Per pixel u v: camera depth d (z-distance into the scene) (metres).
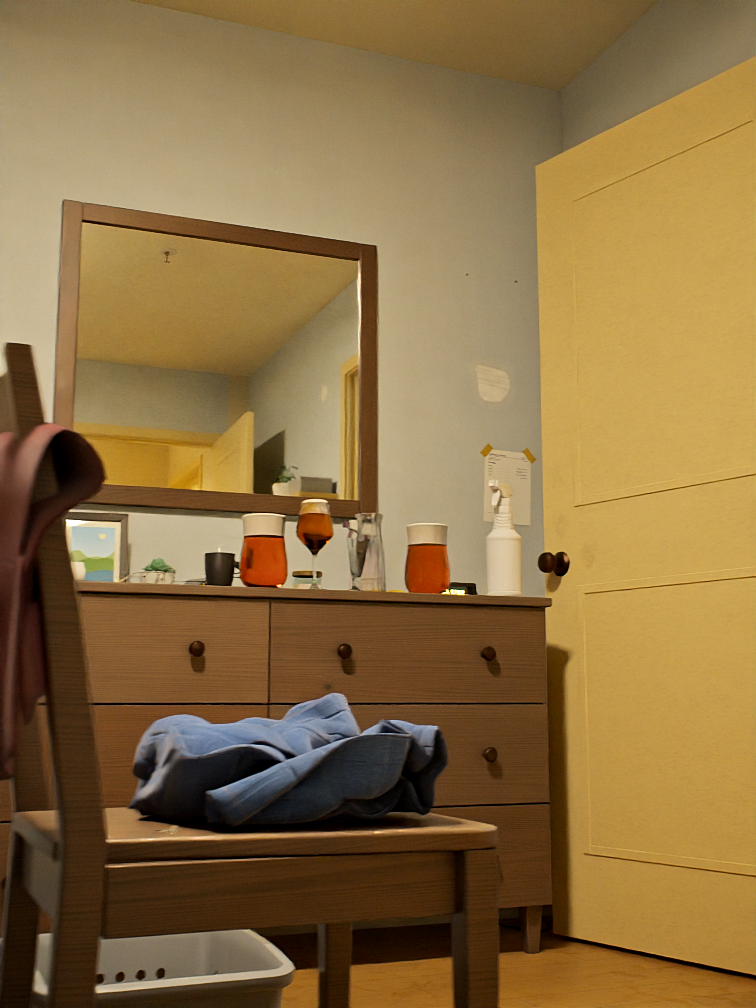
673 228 2.912
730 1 2.994
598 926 2.881
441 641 2.811
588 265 3.130
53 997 1.002
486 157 3.633
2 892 2.379
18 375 1.069
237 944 1.746
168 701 2.557
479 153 3.626
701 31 3.100
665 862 2.739
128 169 3.209
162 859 1.075
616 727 2.898
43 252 3.090
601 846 2.899
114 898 1.037
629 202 3.036
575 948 2.872
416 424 3.408
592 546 3.020
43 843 1.110
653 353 2.923
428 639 2.800
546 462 3.181
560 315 3.194
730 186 2.787
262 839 1.099
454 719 2.793
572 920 2.949
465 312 3.523
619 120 3.441
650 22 3.323
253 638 2.646
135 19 3.283
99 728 2.496
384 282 3.440
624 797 2.857
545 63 3.610
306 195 3.391
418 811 1.205
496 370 3.531
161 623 2.577
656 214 2.960
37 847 1.150
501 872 2.777
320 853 1.112
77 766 1.037
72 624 1.054
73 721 1.041
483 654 2.817
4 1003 1.312
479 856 1.152
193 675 2.585
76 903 1.020
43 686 1.106
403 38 3.474
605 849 2.883
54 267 3.095
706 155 2.853
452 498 3.414
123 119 3.226
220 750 1.150
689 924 2.674
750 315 2.706
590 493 3.043
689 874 2.687
